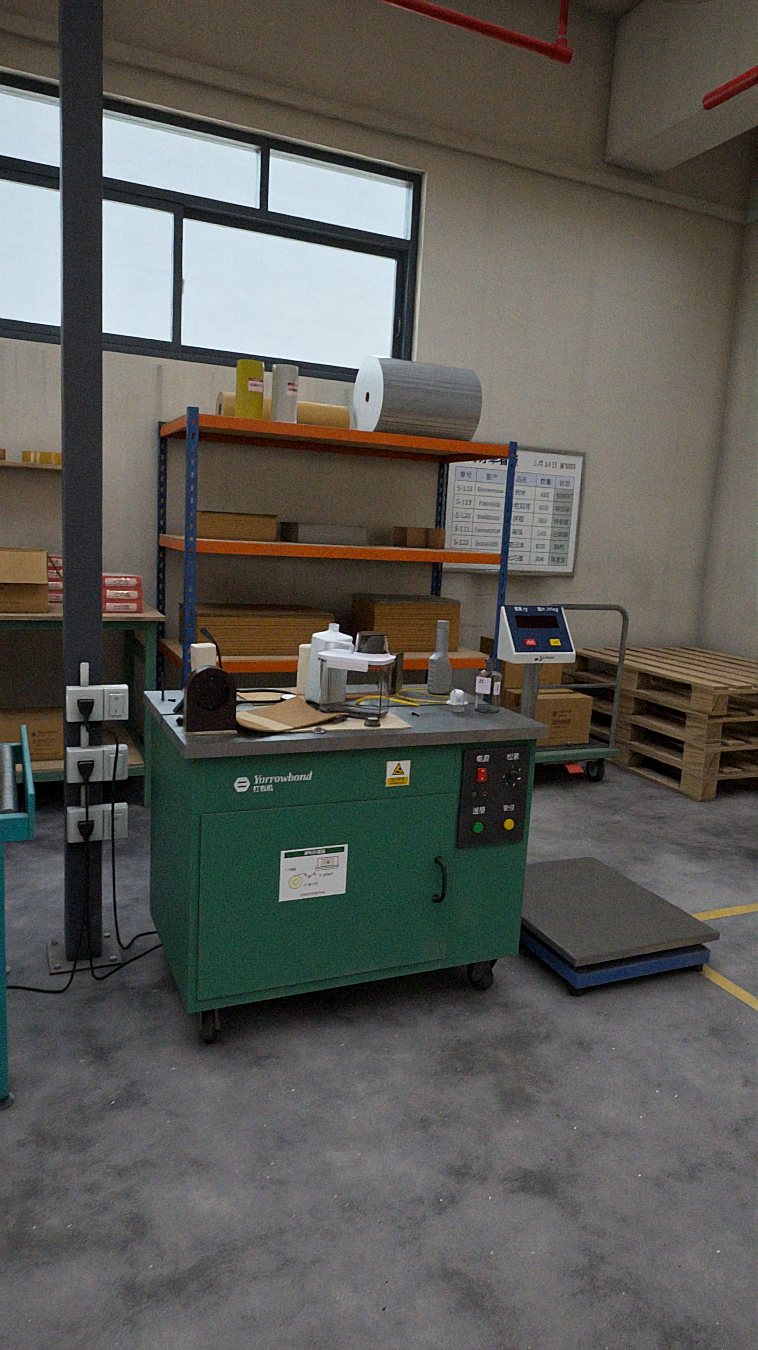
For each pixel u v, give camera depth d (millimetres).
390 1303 1372
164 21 3724
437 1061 2001
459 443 3875
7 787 1830
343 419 4058
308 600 4451
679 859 3360
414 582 4678
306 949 2009
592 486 5034
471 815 2127
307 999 2228
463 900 2172
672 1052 2089
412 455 4515
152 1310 1336
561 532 4986
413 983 2336
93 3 1964
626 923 2487
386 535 4563
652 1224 1560
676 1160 1725
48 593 3336
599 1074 1987
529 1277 1434
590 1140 1768
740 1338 1346
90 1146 1671
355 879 2029
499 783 2144
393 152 4223
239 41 3857
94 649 2213
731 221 5085
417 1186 1618
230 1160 1656
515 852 2212
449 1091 1896
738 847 3532
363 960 2078
